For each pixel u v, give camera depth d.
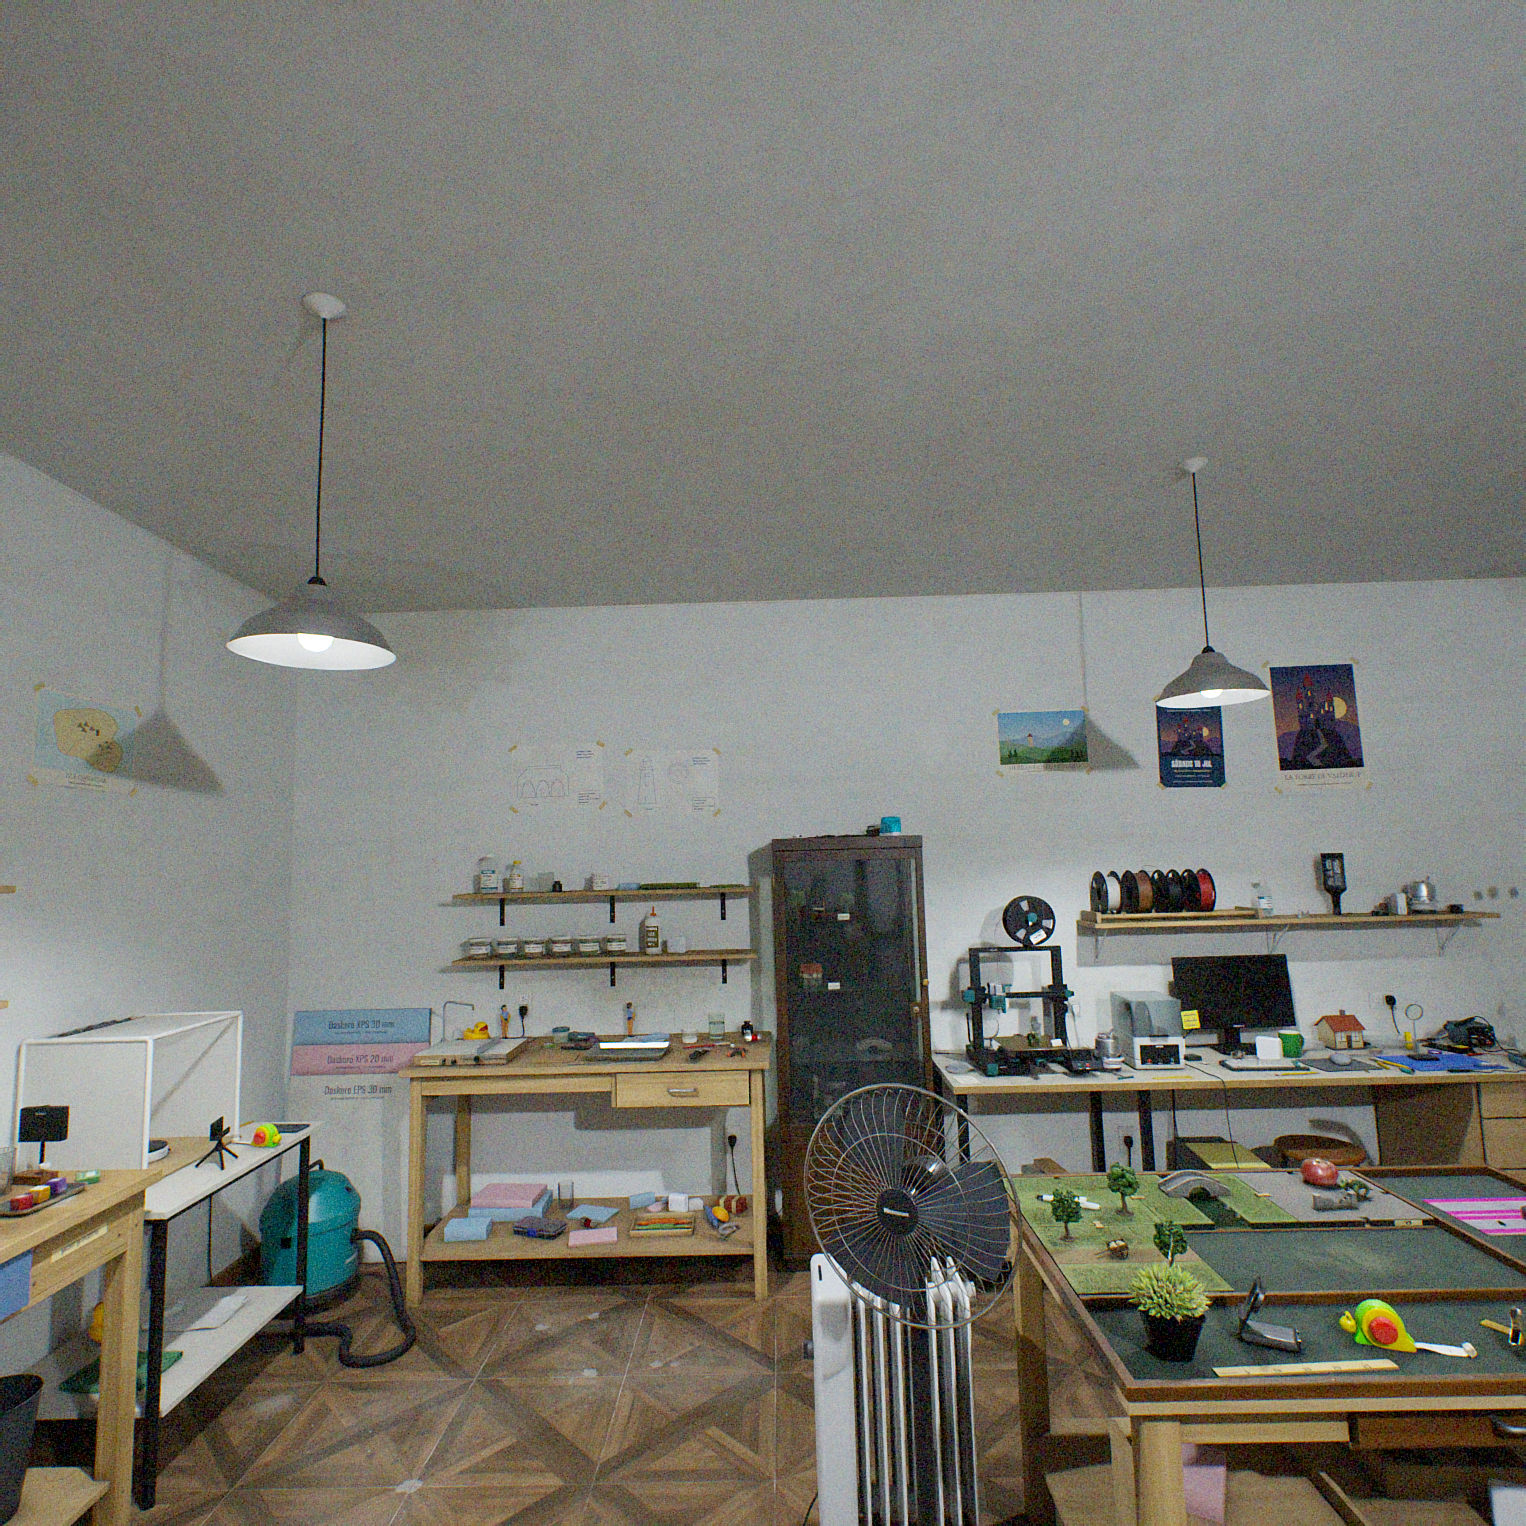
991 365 2.233
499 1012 3.875
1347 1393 1.349
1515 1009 3.805
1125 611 4.022
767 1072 3.829
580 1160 3.802
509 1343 2.951
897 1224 1.527
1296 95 1.476
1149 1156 3.205
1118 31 1.356
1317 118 1.523
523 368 2.193
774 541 3.349
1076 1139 3.778
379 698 4.036
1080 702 3.980
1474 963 3.829
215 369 2.163
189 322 1.984
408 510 2.992
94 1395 2.347
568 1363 2.823
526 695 4.026
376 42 1.342
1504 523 3.362
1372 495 3.076
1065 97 1.468
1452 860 3.877
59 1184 2.077
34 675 2.612
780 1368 2.764
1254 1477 1.612
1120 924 3.641
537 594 3.882
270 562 3.427
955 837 3.924
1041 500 3.046
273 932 3.803
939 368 2.240
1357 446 2.715
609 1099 3.828
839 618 4.040
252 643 1.861
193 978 3.279
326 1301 3.167
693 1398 2.621
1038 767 3.948
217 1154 2.722
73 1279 1.991
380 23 1.313
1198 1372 1.424
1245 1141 3.765
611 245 1.780
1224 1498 1.547
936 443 2.627
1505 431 2.645
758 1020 3.853
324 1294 3.164
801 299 1.961
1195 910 3.712
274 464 2.648
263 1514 2.194
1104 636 4.011
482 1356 2.877
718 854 3.934
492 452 2.610
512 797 3.976
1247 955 3.719
